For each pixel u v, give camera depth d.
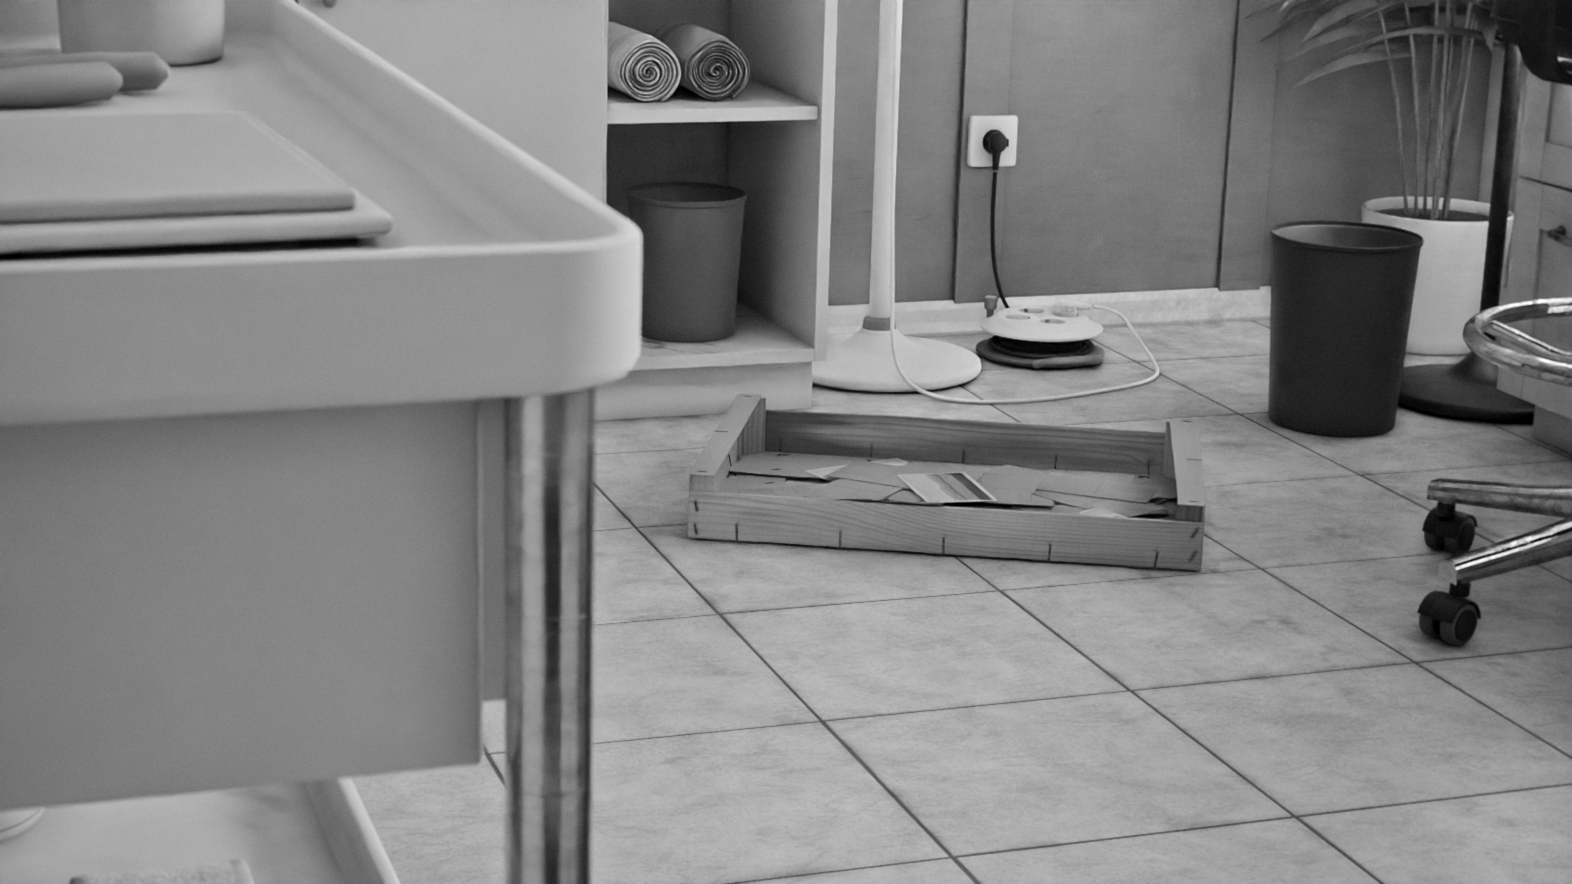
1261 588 2.965
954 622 2.822
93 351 0.566
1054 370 3.975
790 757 2.436
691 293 3.631
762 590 2.912
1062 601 2.901
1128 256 4.287
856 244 4.127
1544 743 2.521
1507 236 4.115
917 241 4.159
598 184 3.458
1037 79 4.154
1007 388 3.856
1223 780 2.409
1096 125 4.208
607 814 2.296
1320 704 2.608
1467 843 2.284
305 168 0.733
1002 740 2.491
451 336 0.591
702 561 3.008
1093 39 4.168
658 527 3.133
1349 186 4.387
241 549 0.621
